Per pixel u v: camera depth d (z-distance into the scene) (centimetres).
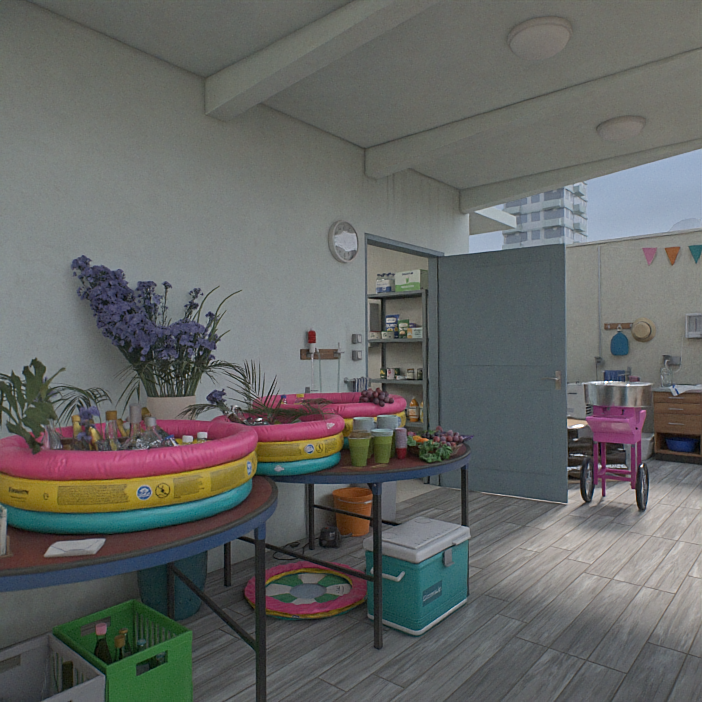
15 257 240.4
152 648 182.5
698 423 595.7
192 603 261.3
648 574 307.2
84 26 263.7
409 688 204.7
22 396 144.7
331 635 243.6
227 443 168.6
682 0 247.6
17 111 241.5
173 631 199.6
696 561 325.5
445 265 504.0
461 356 495.4
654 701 196.0
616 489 495.9
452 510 434.2
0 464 153.9
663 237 661.4
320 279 386.3
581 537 369.1
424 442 250.9
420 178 483.6
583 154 440.7
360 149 421.0
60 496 146.1
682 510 429.3
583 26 266.9
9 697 182.9
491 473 480.9
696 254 636.4
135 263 282.4
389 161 410.4
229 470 168.5
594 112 363.3
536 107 340.6
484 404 483.9
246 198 337.2
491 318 480.3
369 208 428.8
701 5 251.3
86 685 163.0
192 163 308.4
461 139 373.2
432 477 517.4
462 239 539.3
